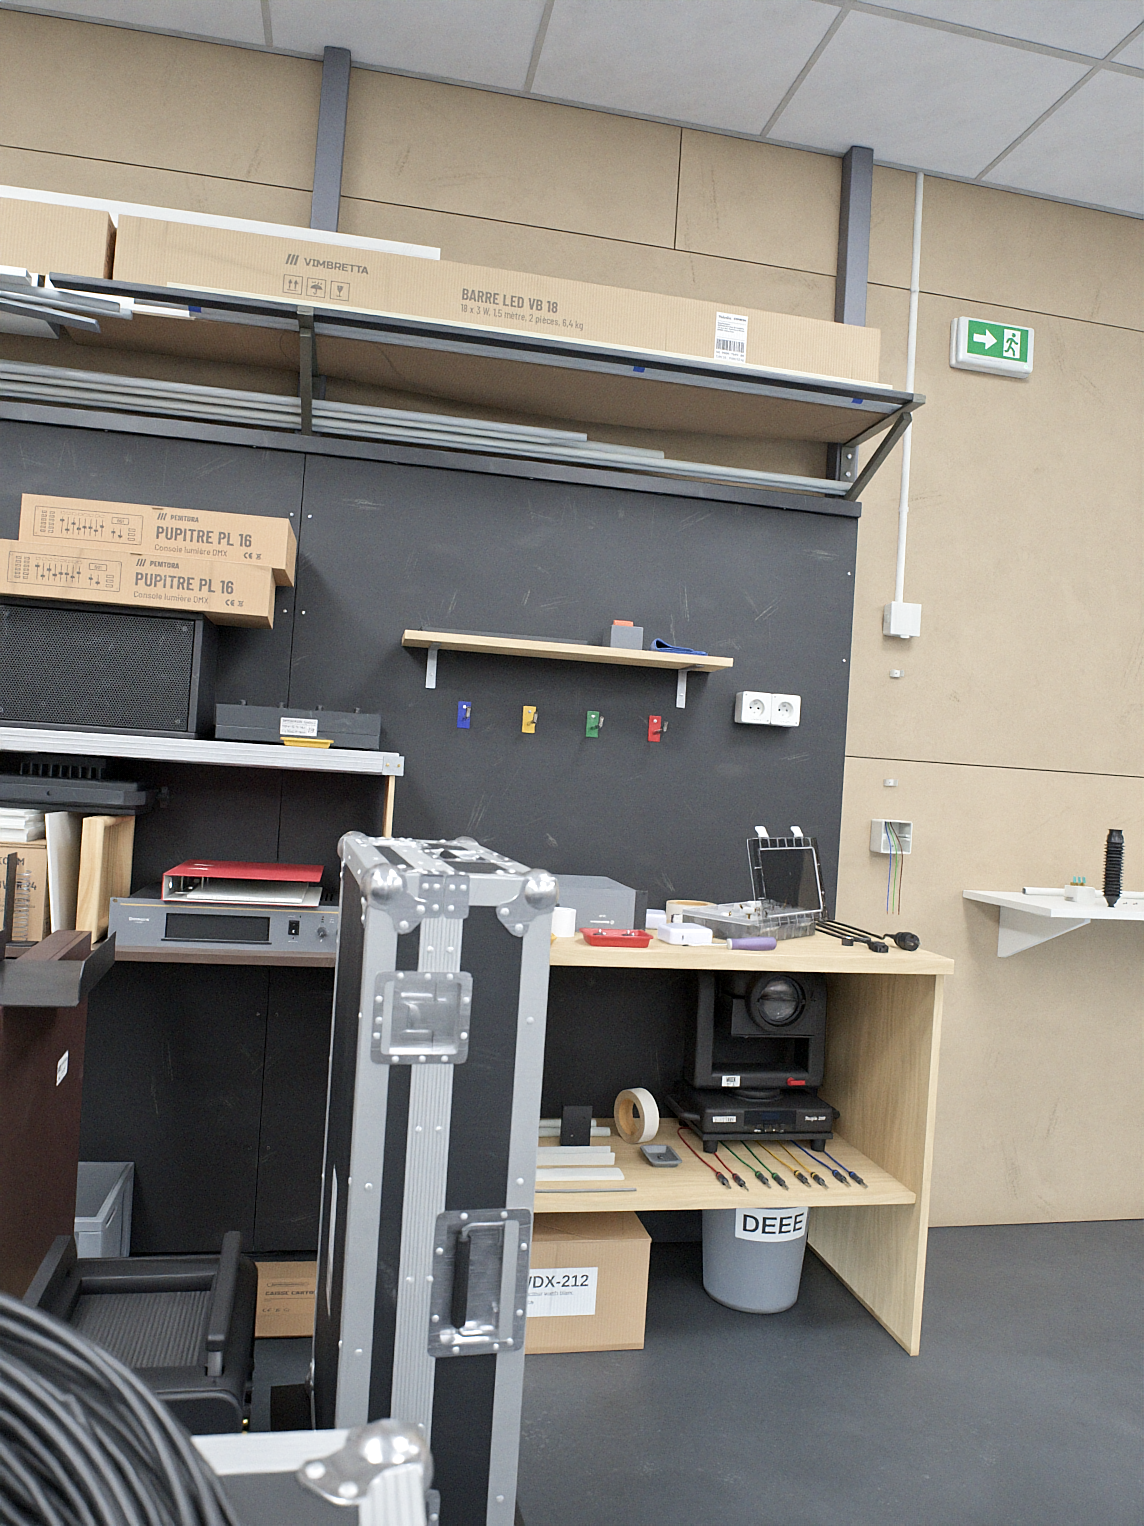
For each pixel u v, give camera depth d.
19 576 1.949
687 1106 2.362
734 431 2.519
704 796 2.513
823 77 2.375
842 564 2.585
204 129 2.371
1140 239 2.847
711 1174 2.144
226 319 2.084
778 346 2.355
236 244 2.127
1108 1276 2.473
